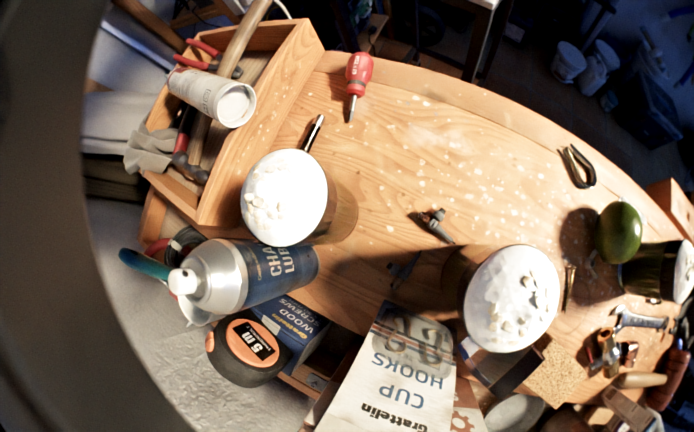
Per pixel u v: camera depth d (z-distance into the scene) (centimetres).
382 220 25.4
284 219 14.7
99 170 40.8
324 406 12.6
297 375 24.1
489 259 12.4
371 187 26.1
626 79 62.9
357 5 84.6
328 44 96.9
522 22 80.2
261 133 27.2
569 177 19.9
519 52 99.8
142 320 23.7
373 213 25.7
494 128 23.2
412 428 11.0
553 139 20.9
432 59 114.0
